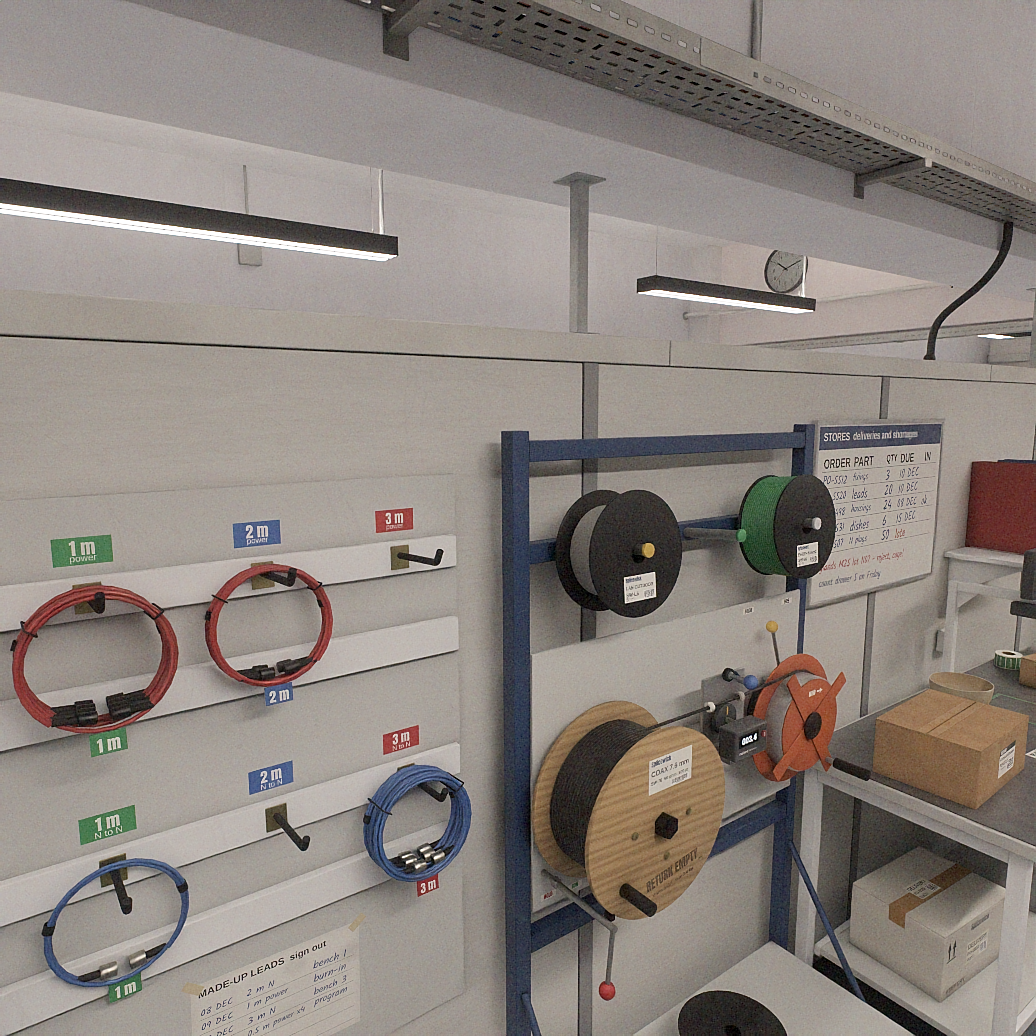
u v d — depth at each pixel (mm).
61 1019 1108
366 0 1041
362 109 1195
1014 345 9000
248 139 1323
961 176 1807
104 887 1107
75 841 1091
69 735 1054
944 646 2619
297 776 1285
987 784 1872
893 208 1911
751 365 1904
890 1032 1843
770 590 2073
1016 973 1764
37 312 1002
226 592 1119
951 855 2705
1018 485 2584
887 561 2399
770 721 1784
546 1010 1740
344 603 1300
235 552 1179
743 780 1931
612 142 1346
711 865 2059
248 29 964
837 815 2439
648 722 1627
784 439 1878
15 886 1038
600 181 1560
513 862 1510
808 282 5263
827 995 1960
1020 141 2287
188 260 3780
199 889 1207
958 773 1862
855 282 4986
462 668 1486
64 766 1071
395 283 4460
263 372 1190
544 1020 1740
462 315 4757
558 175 1532
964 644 2864
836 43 1692
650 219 1886
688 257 5907
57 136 3400
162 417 1111
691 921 2035
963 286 2927
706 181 1577
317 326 1229
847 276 5028
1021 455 2975
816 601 2181
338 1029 1392
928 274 2666
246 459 1190
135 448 1094
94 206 2298
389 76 1083
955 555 2633
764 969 2053
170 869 1141
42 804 1060
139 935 1160
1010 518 2615
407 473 1363
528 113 1230
